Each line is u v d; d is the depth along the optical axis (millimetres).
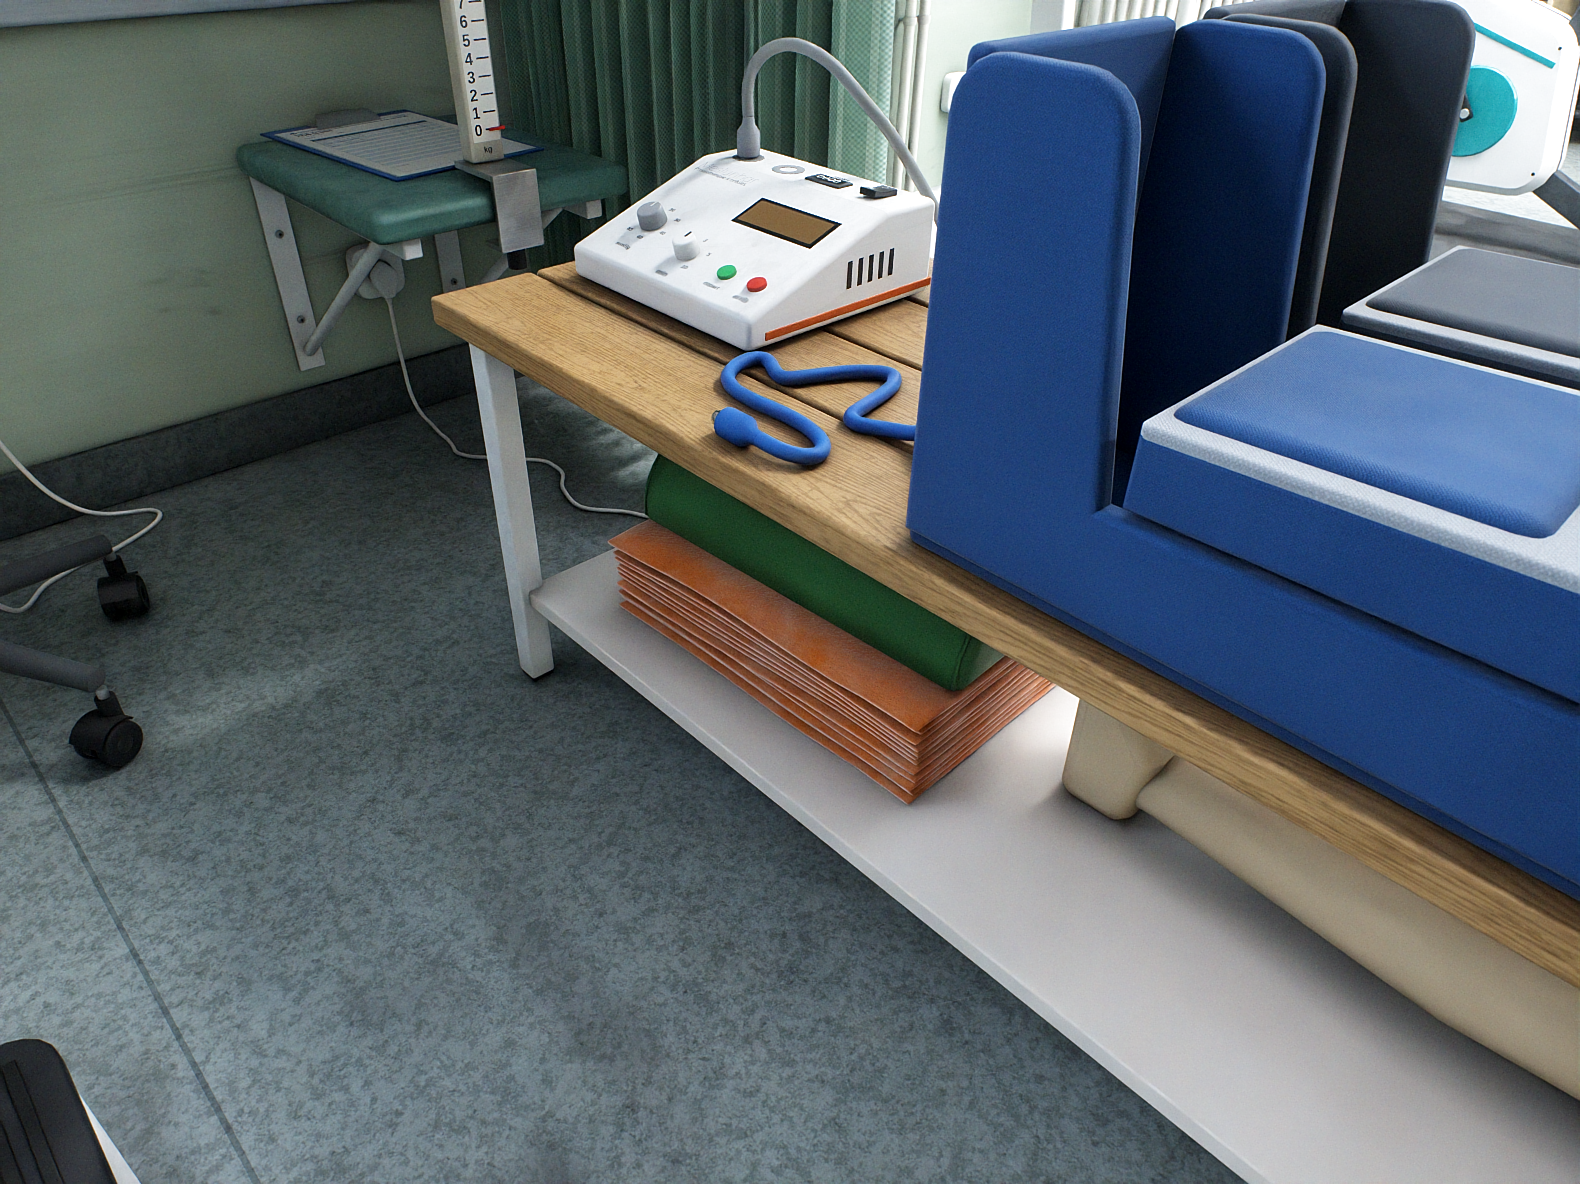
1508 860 478
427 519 1548
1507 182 2631
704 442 791
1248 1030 774
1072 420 549
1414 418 515
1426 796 489
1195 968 816
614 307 1009
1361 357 580
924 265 1026
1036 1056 893
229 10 1384
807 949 972
